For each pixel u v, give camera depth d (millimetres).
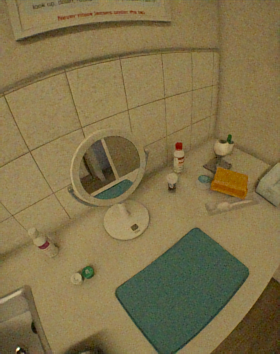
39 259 430
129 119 500
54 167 426
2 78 257
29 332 327
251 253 371
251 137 676
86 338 261
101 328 281
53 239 488
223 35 533
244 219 458
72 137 420
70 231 509
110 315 306
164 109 562
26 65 276
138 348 242
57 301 331
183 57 496
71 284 371
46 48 282
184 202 551
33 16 220
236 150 741
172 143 673
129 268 400
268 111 551
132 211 525
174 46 465
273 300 696
